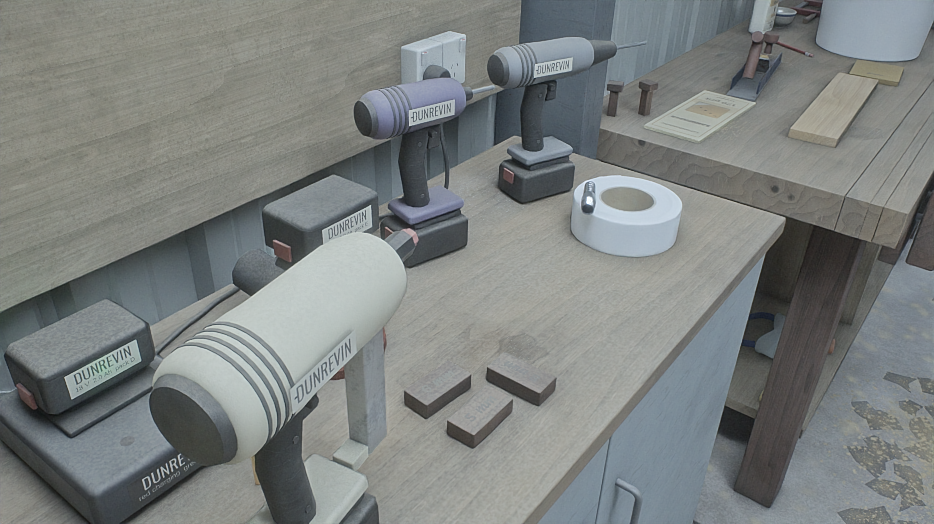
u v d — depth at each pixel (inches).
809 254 59.74
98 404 28.04
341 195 31.32
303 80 38.72
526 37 55.43
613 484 37.48
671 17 81.75
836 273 59.04
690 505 58.04
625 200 45.74
